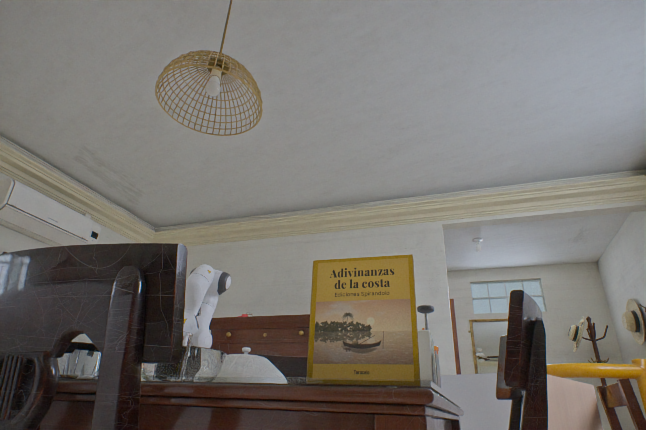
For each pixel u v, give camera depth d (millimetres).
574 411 1593
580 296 4740
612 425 1801
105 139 3031
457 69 2291
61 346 578
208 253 4178
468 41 2120
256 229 4006
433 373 864
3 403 564
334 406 547
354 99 2541
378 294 699
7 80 2517
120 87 2532
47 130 2961
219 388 599
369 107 2601
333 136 2885
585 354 4487
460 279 5263
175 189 3674
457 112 2609
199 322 2061
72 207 3602
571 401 1602
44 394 551
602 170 3126
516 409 977
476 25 2033
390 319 675
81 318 572
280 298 3696
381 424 524
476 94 2459
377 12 1991
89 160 3300
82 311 575
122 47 2250
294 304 3627
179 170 3380
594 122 2640
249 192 3668
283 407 569
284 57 2266
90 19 2095
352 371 657
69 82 2511
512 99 2485
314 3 1962
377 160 3130
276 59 2281
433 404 527
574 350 4344
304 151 3064
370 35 2112
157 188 3672
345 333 686
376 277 713
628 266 3909
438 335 3127
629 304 3922
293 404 566
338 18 2030
